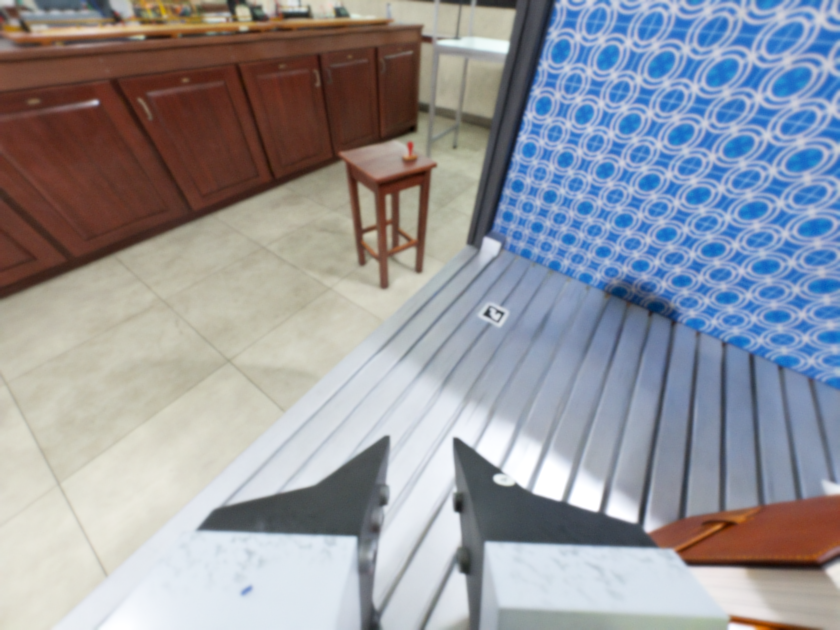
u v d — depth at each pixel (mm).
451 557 310
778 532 183
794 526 182
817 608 142
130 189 1589
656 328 521
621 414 411
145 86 1454
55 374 1193
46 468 970
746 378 459
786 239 389
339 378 431
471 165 2772
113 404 1121
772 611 159
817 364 448
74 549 838
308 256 1766
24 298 1457
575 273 594
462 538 89
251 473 345
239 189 2052
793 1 290
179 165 1714
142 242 1793
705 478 360
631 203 468
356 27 2184
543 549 57
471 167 2741
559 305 550
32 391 1142
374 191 1194
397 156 1265
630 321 530
